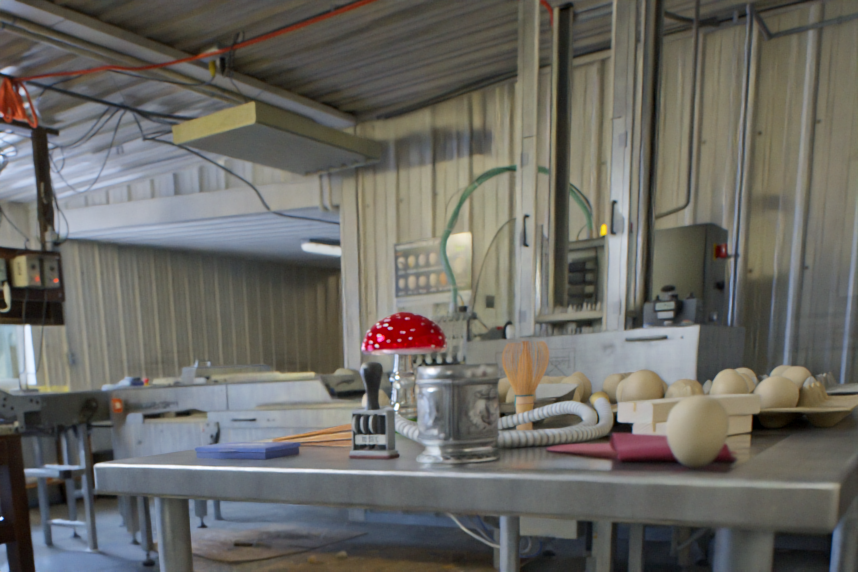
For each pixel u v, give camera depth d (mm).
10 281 4754
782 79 3871
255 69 4229
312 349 10294
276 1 3518
